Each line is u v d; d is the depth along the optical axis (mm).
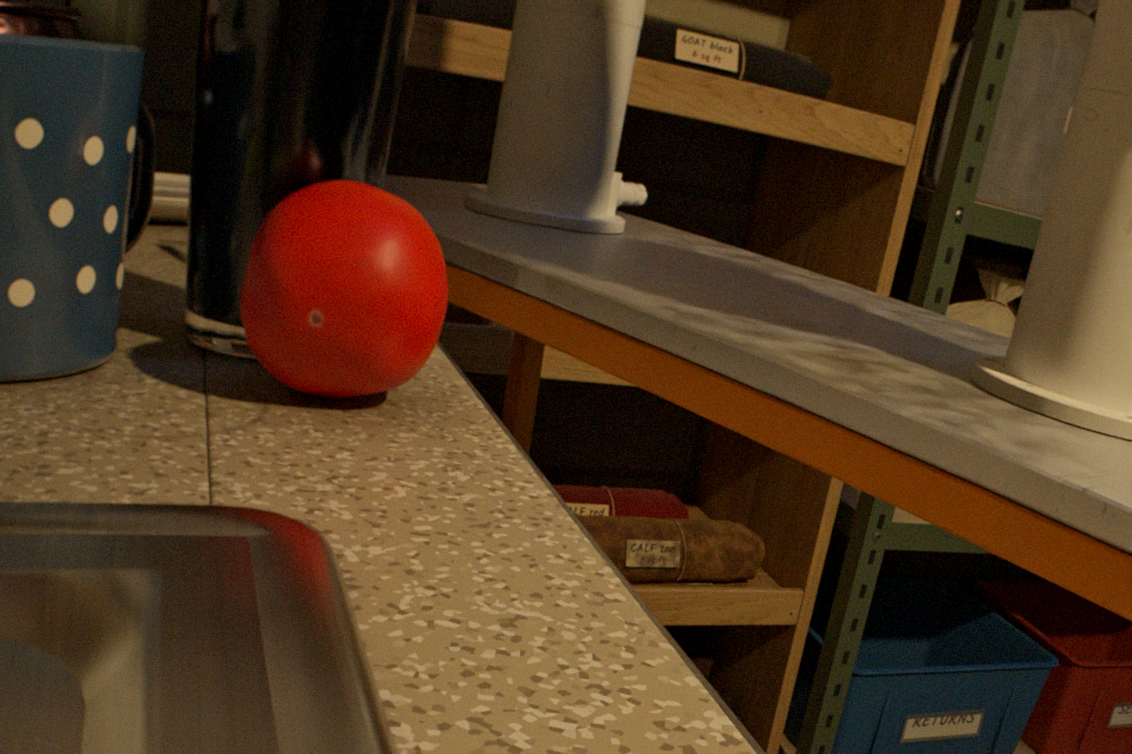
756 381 528
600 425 1765
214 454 268
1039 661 1897
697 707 208
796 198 1591
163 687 168
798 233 1587
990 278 1554
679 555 1508
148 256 471
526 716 191
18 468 235
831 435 505
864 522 1510
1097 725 1988
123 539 210
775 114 1253
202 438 276
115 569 198
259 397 316
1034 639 1984
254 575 209
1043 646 1963
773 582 1645
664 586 1543
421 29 1045
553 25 770
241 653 183
